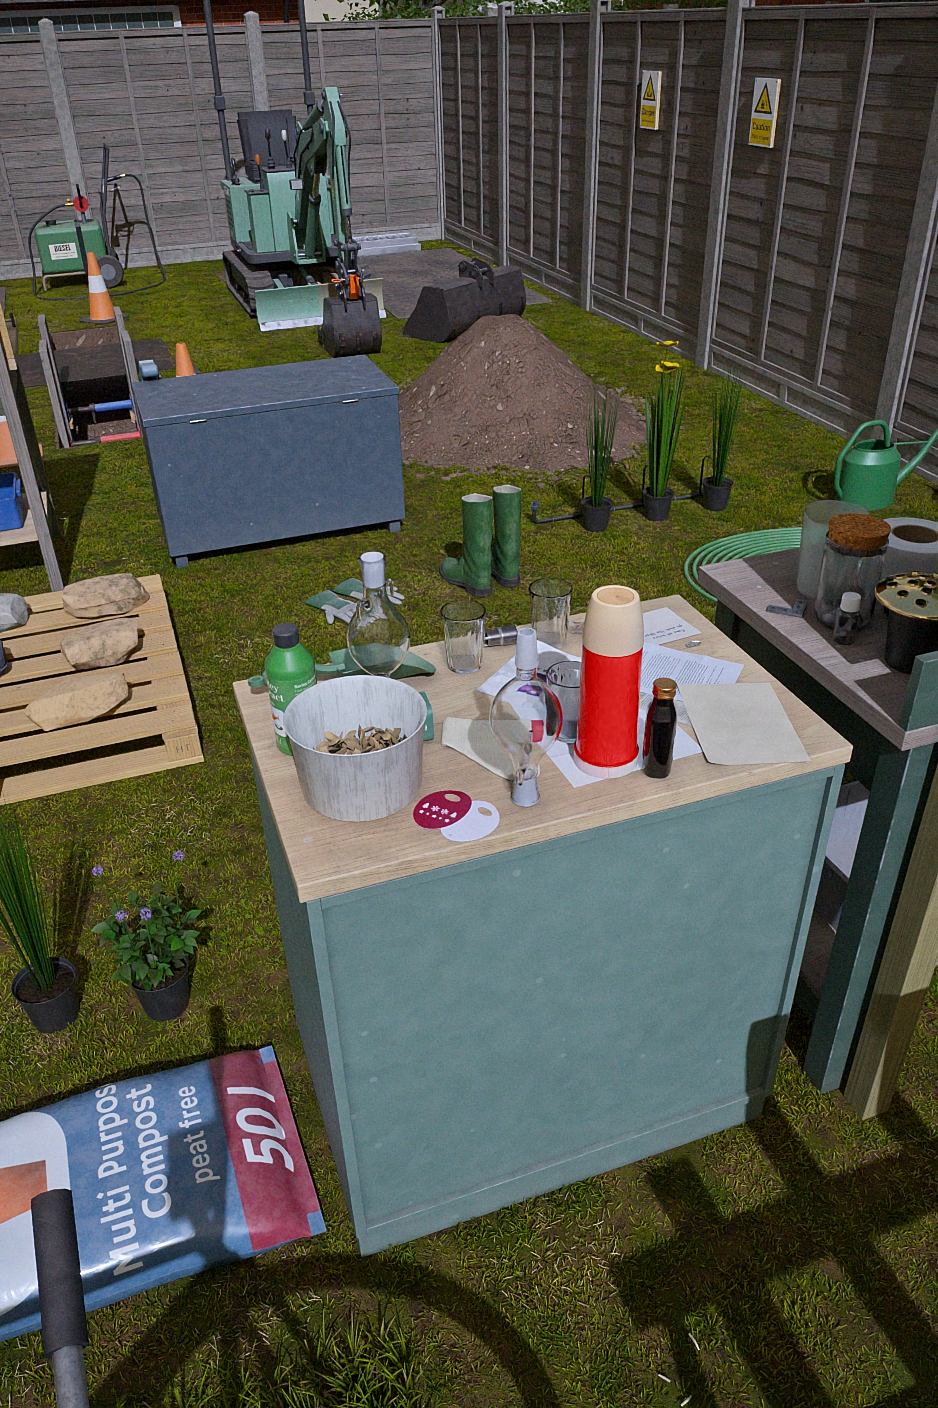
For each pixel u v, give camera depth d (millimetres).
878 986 1844
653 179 6308
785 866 1618
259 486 3998
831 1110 2003
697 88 5686
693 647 1748
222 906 2512
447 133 9403
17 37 8130
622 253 6852
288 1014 2227
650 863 1507
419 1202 1760
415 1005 1496
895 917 1758
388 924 1394
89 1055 2152
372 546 4202
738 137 5439
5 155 8522
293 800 1433
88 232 8350
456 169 9371
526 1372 1627
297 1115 2026
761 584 1933
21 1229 1698
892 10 4270
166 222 9173
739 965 1714
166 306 7912
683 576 3910
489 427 4991
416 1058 1559
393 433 4068
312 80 8980
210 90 8765
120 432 6852
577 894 1489
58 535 4365
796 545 4074
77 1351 761
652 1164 1920
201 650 3541
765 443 5071
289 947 1826
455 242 9733
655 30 5952
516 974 1535
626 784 1444
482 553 3713
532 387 5018
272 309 7200
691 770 1466
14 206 8727
